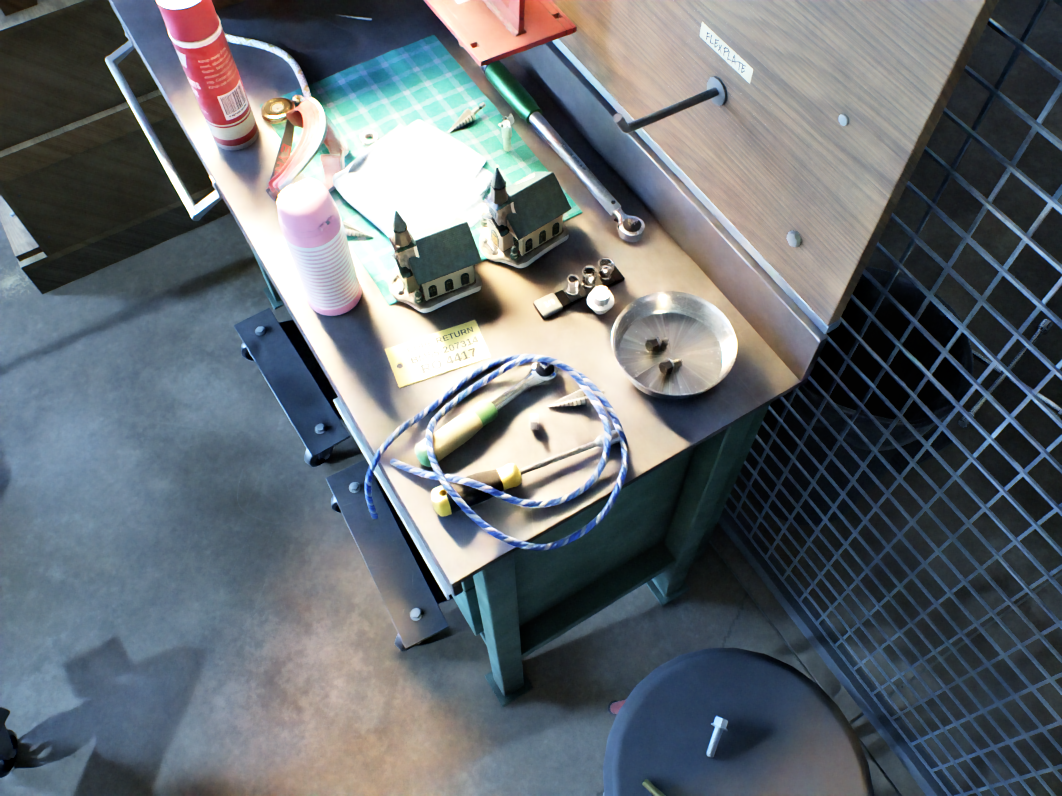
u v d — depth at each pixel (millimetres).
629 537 1529
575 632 1811
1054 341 2135
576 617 1604
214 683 1772
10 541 1924
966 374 1013
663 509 1510
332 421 1938
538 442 1070
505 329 1150
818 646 1686
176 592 1864
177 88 1377
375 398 1103
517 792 1667
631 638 1804
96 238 2204
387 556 1787
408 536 1811
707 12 927
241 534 1925
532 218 1154
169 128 2080
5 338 2181
